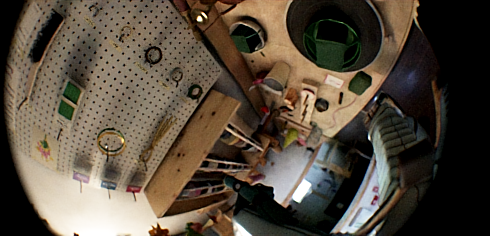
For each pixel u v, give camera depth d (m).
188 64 0.468
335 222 1.523
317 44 0.222
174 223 0.819
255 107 1.016
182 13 0.258
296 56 0.454
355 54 0.200
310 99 0.552
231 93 0.775
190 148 0.496
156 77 0.393
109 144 0.311
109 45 0.245
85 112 0.230
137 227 0.484
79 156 0.212
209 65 0.543
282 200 1.290
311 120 0.840
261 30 0.437
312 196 2.414
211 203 0.746
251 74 0.818
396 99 0.627
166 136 0.494
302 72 0.507
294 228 0.052
